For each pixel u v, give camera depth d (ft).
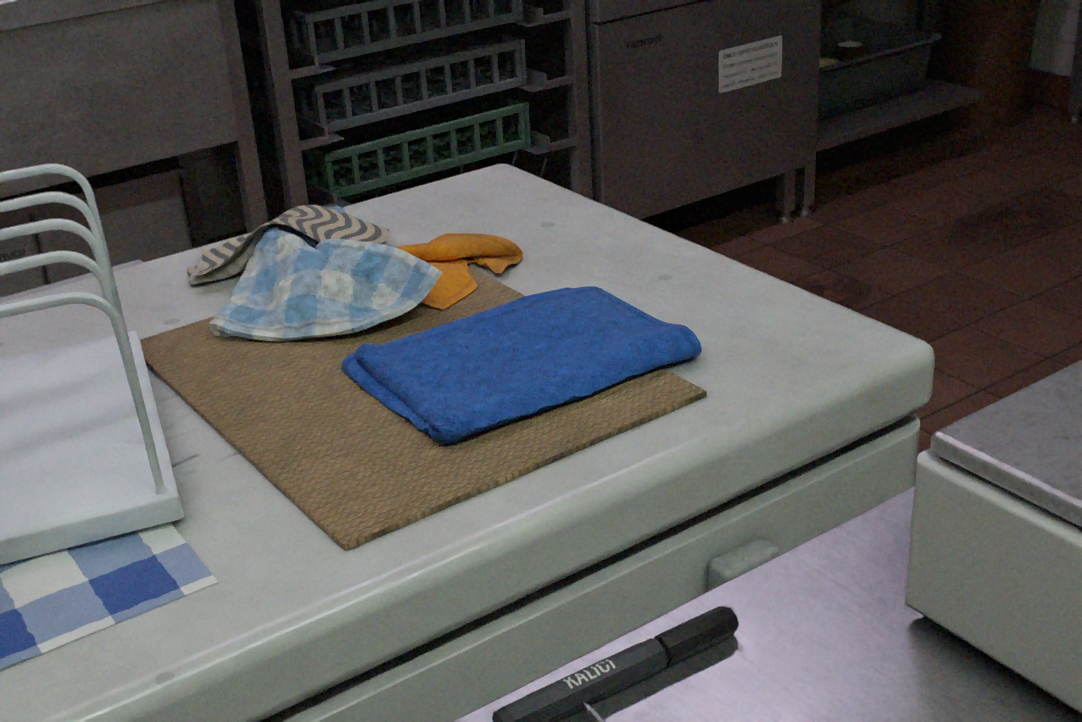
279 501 2.645
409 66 8.902
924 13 14.654
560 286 3.496
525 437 2.783
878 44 12.647
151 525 2.551
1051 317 9.381
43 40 7.297
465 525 2.531
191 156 10.229
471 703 2.601
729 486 2.821
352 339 3.252
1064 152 12.423
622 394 2.924
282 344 3.251
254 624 2.298
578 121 9.594
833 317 3.236
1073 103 13.094
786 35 10.374
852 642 2.163
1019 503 1.935
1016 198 11.451
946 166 12.266
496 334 3.117
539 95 10.172
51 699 2.153
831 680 2.085
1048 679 1.973
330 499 2.614
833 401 2.932
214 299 3.555
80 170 7.667
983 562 2.011
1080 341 9.038
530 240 3.795
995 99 12.964
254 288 3.473
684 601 2.870
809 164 11.141
